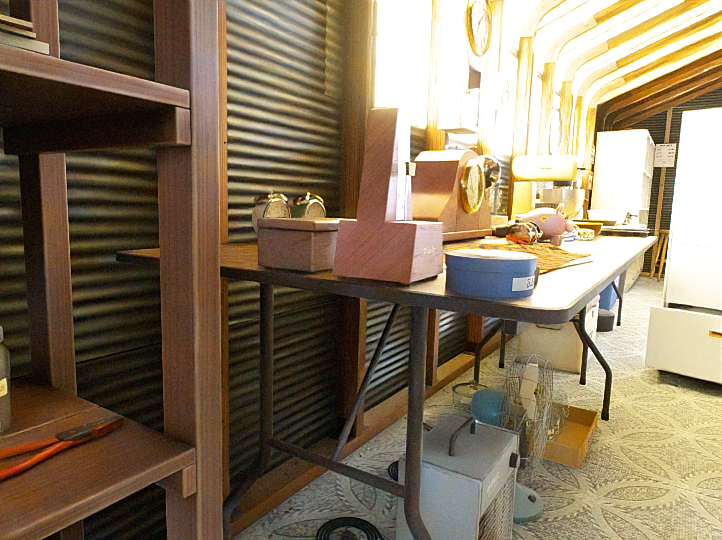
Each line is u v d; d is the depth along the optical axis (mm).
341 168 1632
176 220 565
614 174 5120
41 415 656
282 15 1351
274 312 1438
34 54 404
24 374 894
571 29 3415
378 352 956
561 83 4048
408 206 669
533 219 1316
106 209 995
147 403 1111
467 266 546
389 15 1793
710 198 2425
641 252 1288
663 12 3631
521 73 3045
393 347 2067
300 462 1536
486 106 2571
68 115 599
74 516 469
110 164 991
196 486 592
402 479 997
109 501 498
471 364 2624
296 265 680
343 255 638
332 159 1603
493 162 1960
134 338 1071
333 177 1615
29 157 734
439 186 1296
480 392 1430
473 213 1387
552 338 2609
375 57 1544
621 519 1372
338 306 1693
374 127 632
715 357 2283
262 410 928
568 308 501
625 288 5167
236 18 1218
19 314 882
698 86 5562
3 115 613
